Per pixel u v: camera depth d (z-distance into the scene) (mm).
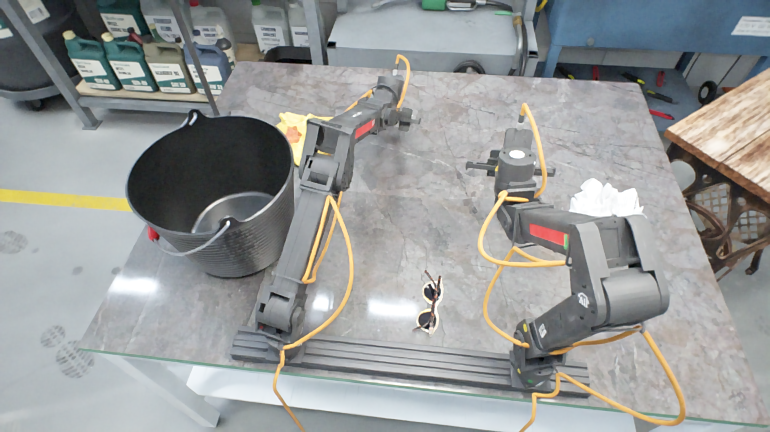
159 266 1004
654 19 1652
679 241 1029
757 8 1580
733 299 1728
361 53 1770
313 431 1452
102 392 1537
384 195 1128
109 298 955
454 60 1750
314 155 792
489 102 1358
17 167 2235
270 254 956
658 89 2252
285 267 765
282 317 746
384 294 953
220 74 2139
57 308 1740
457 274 982
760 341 1621
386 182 1156
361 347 850
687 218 1070
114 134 2382
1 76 2292
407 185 1148
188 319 922
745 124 1255
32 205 2075
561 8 1688
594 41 1729
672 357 859
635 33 1702
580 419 1246
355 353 842
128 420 1479
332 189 796
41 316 1720
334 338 861
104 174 2196
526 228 677
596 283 478
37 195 2114
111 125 2429
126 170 2211
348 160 781
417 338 891
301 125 1241
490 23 1854
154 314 930
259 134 1001
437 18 1885
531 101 1358
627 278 485
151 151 930
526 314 920
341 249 1027
